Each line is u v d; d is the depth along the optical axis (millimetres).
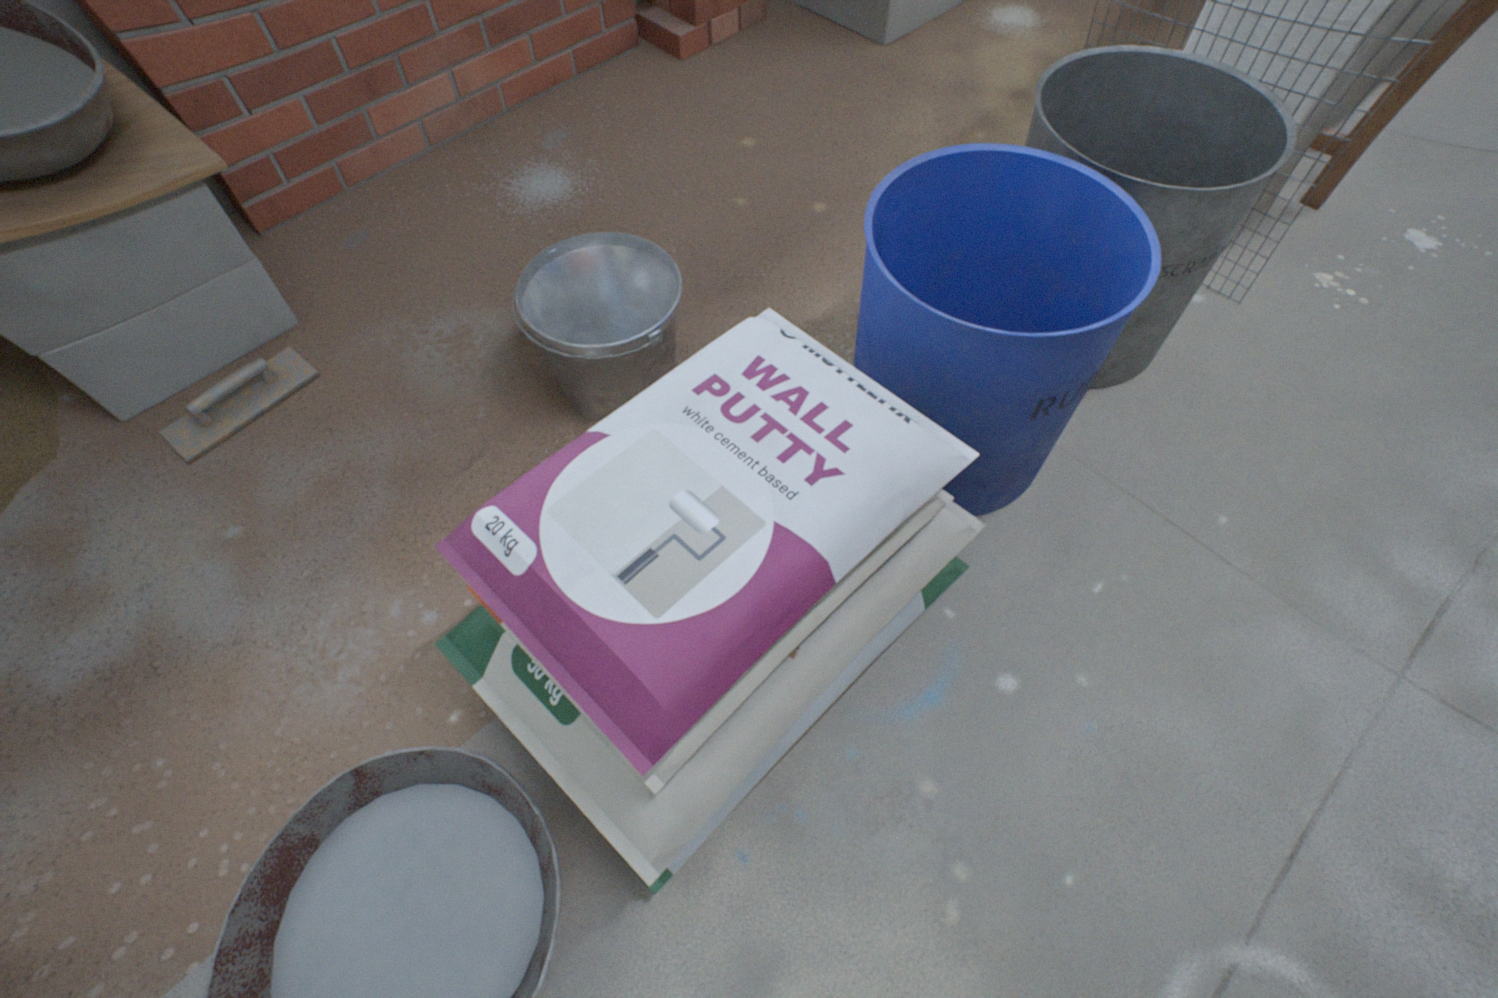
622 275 1584
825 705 1201
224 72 1669
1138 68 1470
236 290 1605
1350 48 1497
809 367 1032
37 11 1436
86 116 1334
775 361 1034
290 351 1688
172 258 1484
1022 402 1180
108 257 1418
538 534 897
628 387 1486
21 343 1421
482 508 942
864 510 926
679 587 853
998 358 1098
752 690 968
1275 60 1573
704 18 2299
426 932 1068
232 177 1786
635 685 817
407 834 1130
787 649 989
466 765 1153
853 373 1108
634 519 900
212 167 1427
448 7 1900
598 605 849
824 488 924
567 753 1031
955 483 1376
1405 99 1758
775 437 964
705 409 988
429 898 1092
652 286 1575
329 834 1134
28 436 1567
